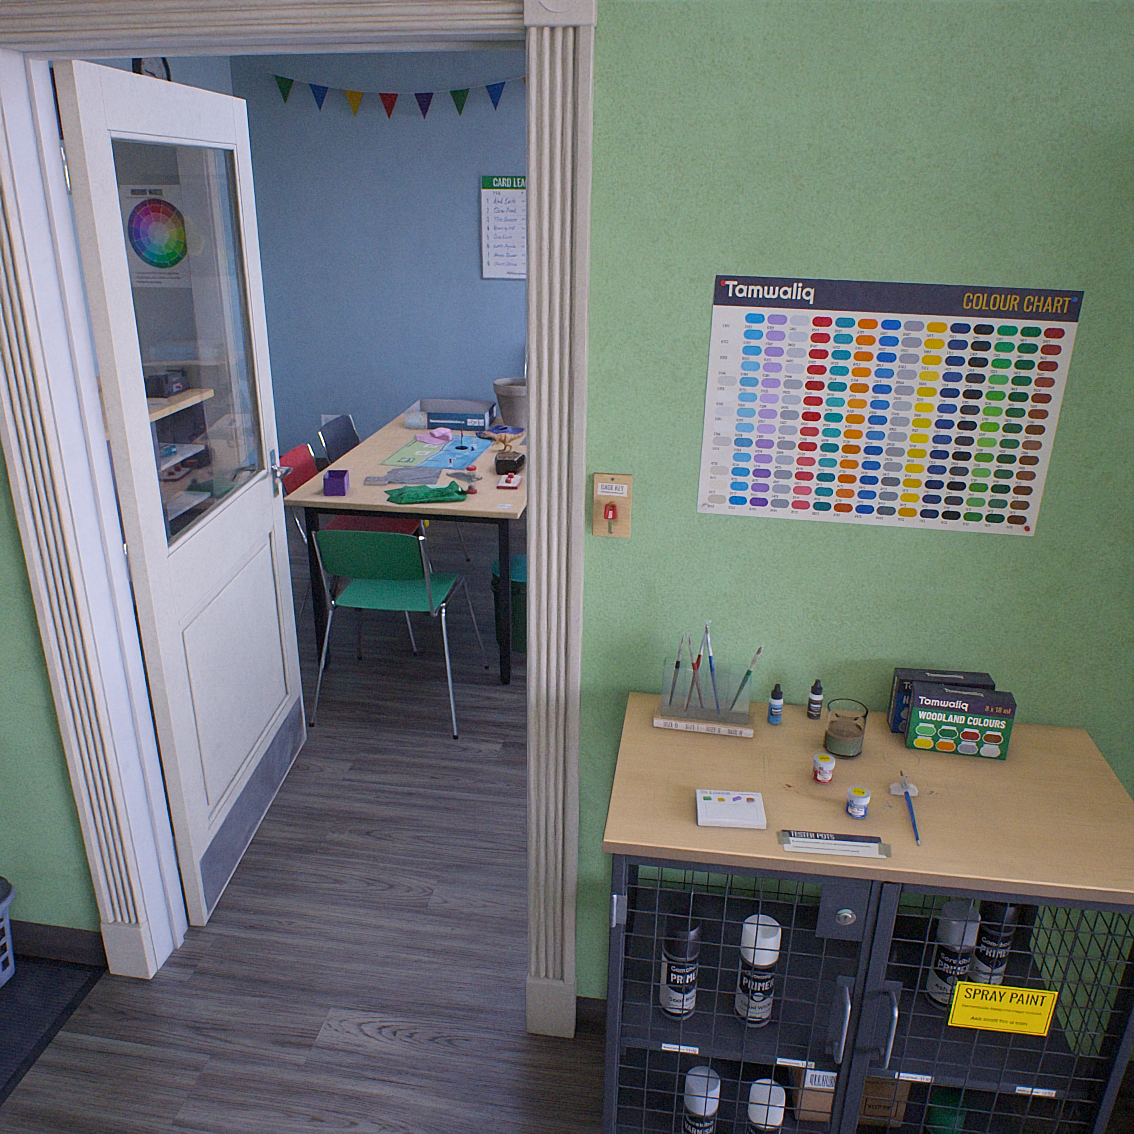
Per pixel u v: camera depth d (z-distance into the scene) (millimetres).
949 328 1578
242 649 2789
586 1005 2220
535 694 1934
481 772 3247
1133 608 1698
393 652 4077
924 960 1834
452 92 5613
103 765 2170
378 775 3224
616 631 1870
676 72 1506
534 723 1953
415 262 6031
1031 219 1502
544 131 1549
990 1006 1486
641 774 1627
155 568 2210
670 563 1802
